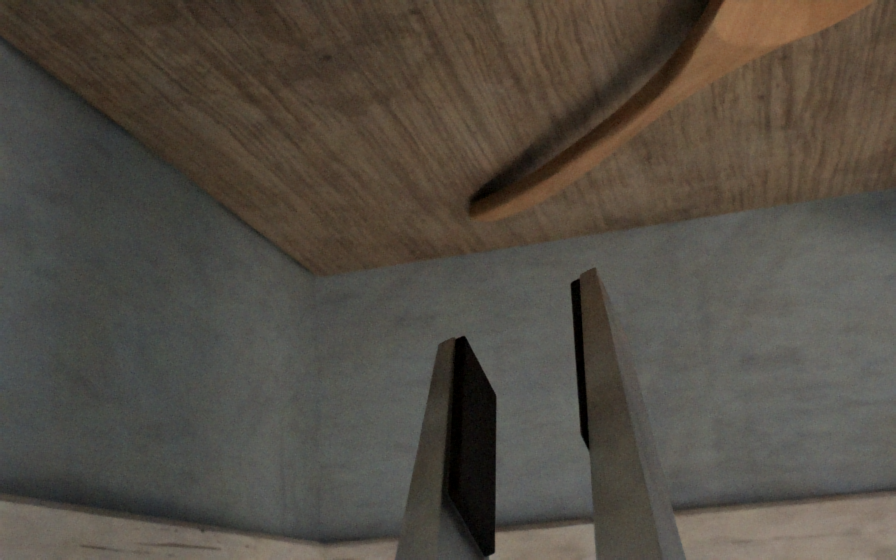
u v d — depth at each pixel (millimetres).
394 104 354
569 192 436
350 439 506
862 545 435
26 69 317
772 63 345
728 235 478
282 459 468
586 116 372
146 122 354
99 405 337
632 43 327
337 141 377
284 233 459
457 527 169
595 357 170
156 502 365
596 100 361
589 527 465
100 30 300
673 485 465
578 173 375
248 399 441
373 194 425
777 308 467
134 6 290
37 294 312
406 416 501
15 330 301
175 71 324
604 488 150
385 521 495
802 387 458
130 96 337
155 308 376
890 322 454
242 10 296
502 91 350
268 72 329
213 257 423
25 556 287
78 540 310
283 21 302
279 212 436
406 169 404
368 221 452
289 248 477
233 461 423
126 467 349
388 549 486
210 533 387
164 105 344
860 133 401
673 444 468
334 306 521
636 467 149
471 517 172
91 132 347
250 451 438
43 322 314
